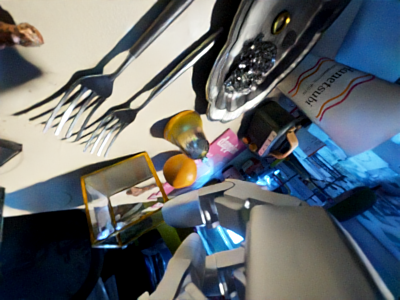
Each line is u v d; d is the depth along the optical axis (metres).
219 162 0.485
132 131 0.203
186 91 0.198
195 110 0.237
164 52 0.146
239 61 0.193
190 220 0.106
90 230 0.179
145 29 0.125
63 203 0.246
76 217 0.663
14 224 0.539
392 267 1.353
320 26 0.211
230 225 0.093
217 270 0.112
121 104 0.165
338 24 0.256
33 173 0.175
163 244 1.794
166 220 0.112
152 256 2.128
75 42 0.110
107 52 0.124
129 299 1.645
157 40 0.135
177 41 0.145
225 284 0.111
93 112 0.149
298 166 0.718
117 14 0.110
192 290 0.073
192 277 0.086
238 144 0.446
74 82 0.125
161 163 0.310
